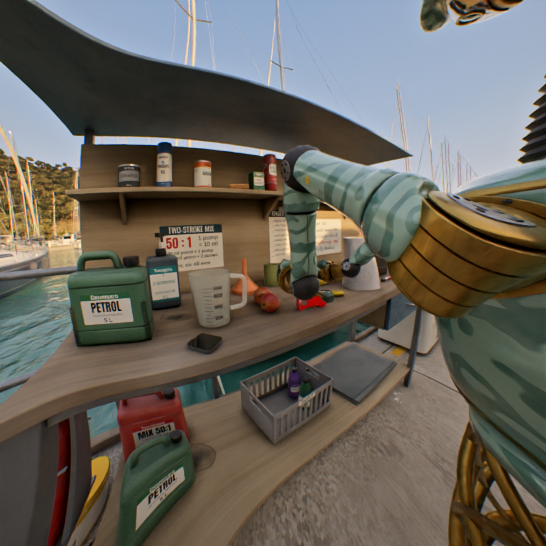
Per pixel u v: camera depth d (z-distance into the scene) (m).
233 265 1.092
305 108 0.752
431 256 0.116
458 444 0.859
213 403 1.072
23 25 0.371
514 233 0.089
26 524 0.315
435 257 0.114
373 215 0.159
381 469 0.767
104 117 0.657
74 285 0.436
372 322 0.949
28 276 0.719
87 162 0.724
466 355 0.172
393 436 0.889
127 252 0.839
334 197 0.219
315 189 0.252
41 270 0.745
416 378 1.262
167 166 0.796
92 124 0.686
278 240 1.221
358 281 0.897
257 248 1.156
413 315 1.569
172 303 0.767
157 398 0.781
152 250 0.893
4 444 0.290
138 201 0.850
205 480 0.648
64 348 0.435
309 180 0.257
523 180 0.131
